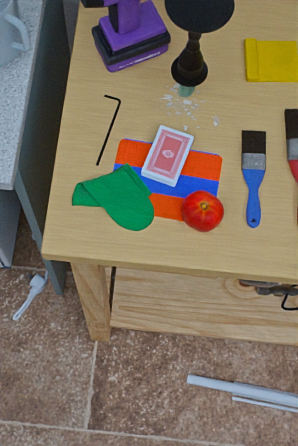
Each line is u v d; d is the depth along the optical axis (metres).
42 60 1.350
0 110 1.195
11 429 1.897
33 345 1.969
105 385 1.939
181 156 1.197
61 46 1.556
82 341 1.976
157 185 1.197
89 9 1.309
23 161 1.266
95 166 1.209
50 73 1.452
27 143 1.285
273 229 1.179
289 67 1.275
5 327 1.984
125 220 1.174
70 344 1.972
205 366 1.961
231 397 1.935
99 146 1.221
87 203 1.175
